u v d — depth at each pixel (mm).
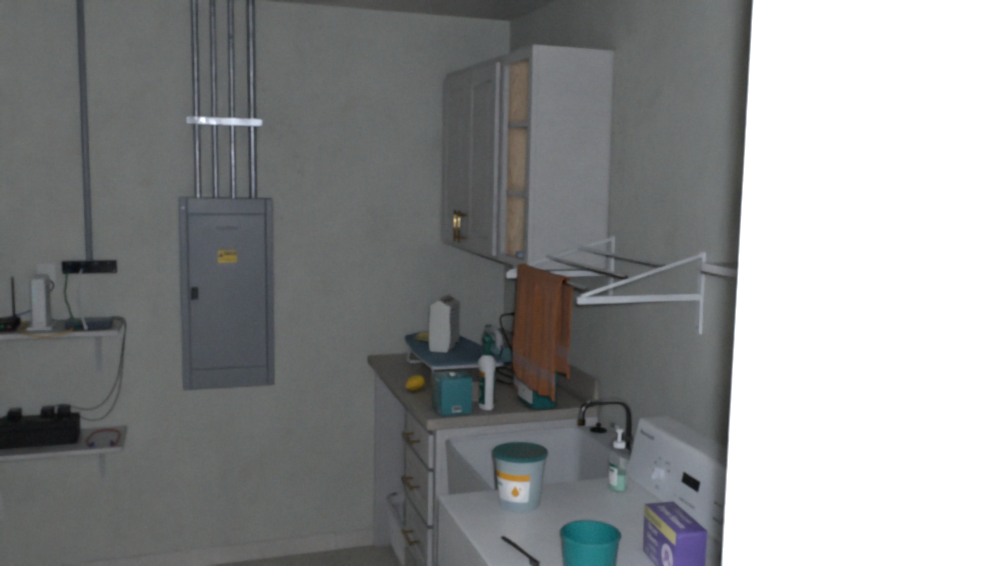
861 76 684
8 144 3408
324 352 3925
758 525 769
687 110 2607
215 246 3609
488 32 3995
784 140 729
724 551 798
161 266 3650
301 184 3800
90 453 3367
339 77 3798
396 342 4031
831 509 727
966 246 754
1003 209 763
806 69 727
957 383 770
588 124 3039
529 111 2979
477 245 3487
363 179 3887
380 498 4057
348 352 3962
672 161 2694
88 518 3677
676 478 2237
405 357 3936
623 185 3002
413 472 3249
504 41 4026
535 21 3729
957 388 771
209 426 3796
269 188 3757
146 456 3724
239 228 3632
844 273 705
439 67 3940
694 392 2603
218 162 3675
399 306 4015
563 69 2983
